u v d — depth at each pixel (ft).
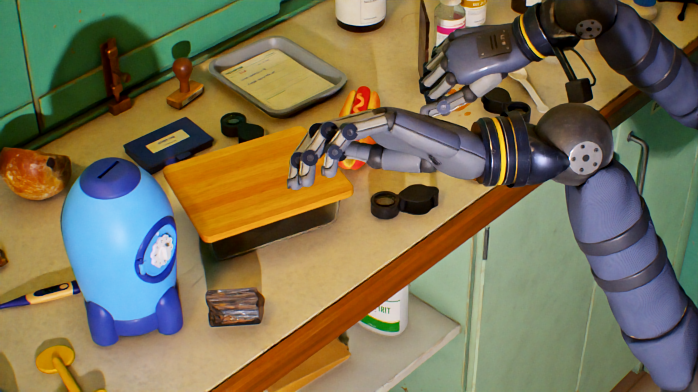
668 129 6.383
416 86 5.561
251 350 4.098
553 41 4.324
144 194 3.844
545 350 6.300
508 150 3.185
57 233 4.567
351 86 5.541
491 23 6.088
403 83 5.578
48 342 4.060
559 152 3.204
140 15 5.246
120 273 3.843
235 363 4.041
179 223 4.659
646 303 3.455
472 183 4.956
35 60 4.849
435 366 5.880
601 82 5.657
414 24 6.048
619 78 5.694
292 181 3.148
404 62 5.736
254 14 5.826
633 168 6.207
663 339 3.516
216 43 5.732
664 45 4.469
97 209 3.763
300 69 5.598
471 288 5.415
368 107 5.139
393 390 6.265
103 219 3.762
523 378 6.223
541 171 3.207
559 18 4.303
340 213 4.758
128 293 3.914
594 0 4.224
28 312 4.180
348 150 3.314
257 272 4.441
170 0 5.359
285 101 5.367
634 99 5.590
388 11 6.153
